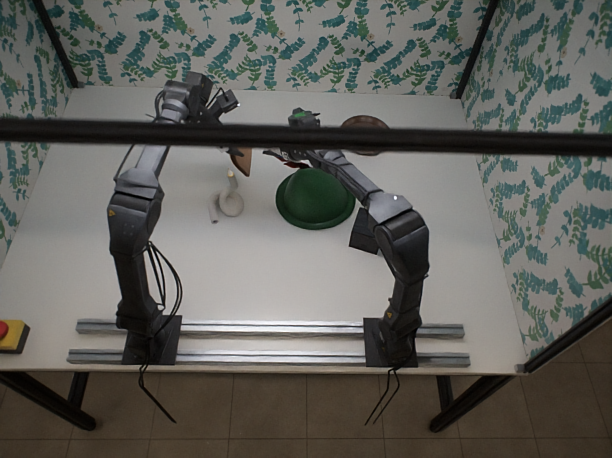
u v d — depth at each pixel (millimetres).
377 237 921
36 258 1340
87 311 1259
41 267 1325
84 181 1495
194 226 1419
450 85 1741
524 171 1269
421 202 1501
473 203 1507
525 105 1271
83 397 1746
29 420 1865
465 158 1611
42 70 1513
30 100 1448
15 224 1383
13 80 1359
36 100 1482
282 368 1197
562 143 522
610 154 535
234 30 1554
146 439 1844
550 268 1132
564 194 1079
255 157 1577
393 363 1173
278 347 1226
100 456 1805
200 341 1227
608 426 1937
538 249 1189
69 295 1282
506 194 1374
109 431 1854
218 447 1838
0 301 1265
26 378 1366
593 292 968
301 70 1685
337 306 1295
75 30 1552
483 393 1410
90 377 1964
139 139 518
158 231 1404
